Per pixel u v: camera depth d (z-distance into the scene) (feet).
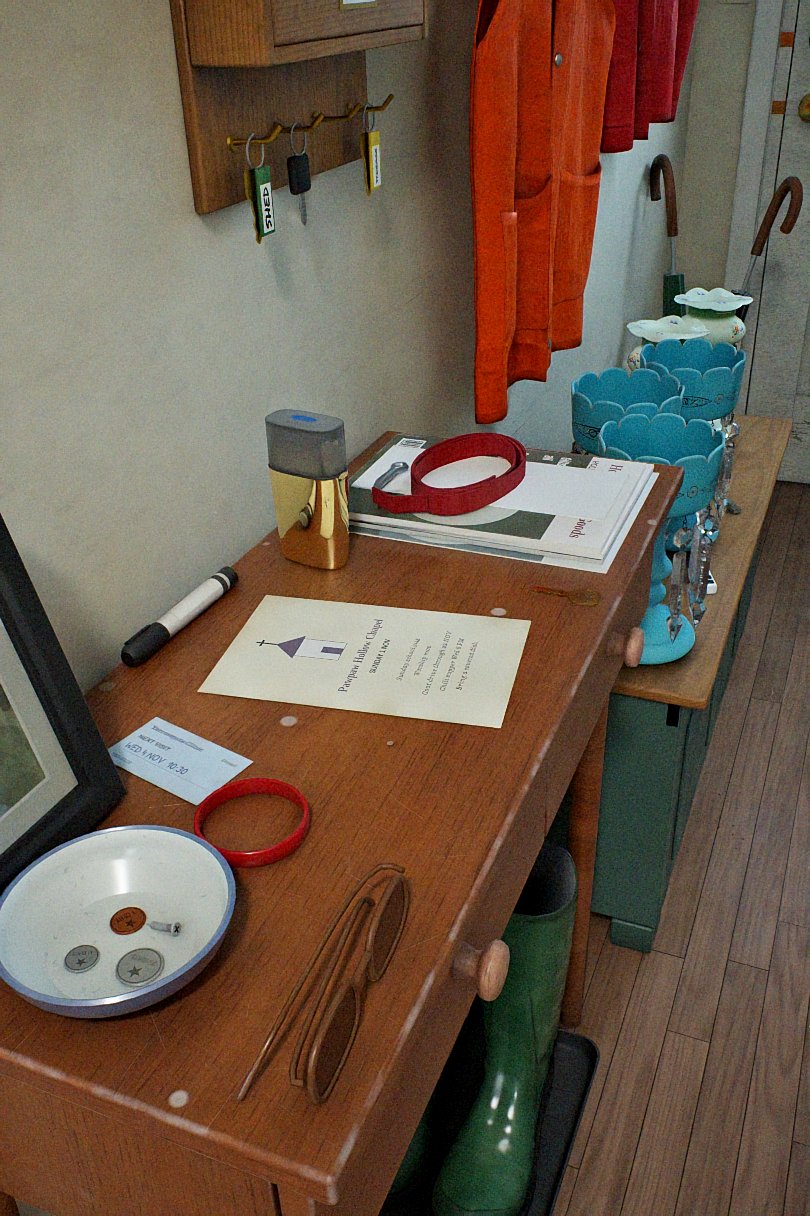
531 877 4.225
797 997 4.930
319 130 3.151
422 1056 2.071
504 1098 4.182
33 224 2.216
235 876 2.013
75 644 2.573
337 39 2.752
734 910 5.391
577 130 4.786
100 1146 1.801
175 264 2.684
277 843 2.033
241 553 3.227
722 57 8.299
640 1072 4.624
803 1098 4.494
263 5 2.412
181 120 2.609
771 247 8.801
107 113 2.364
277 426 2.868
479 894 1.983
